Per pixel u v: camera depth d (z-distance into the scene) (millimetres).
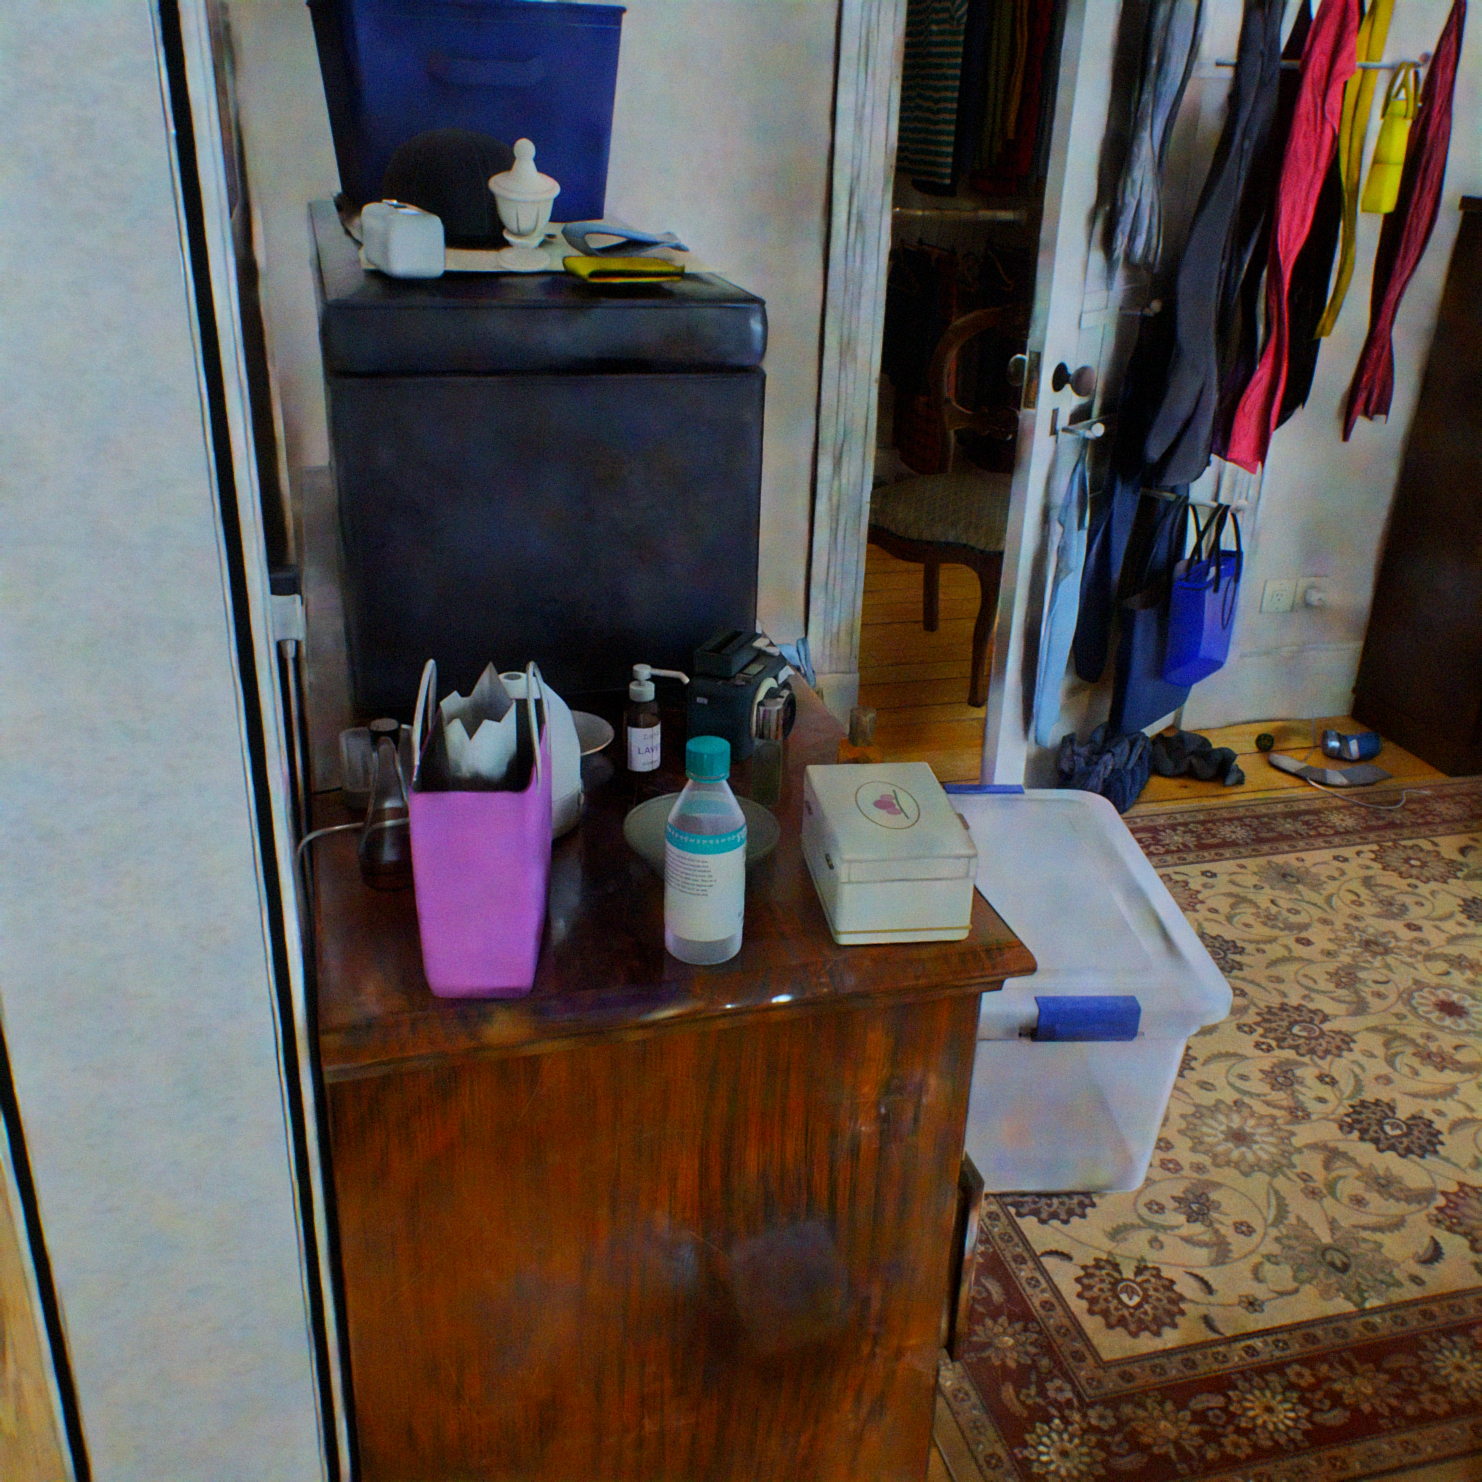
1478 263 3135
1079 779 2956
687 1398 1250
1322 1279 1910
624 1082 1099
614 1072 1092
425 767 1026
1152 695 2989
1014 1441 1666
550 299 1320
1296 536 3421
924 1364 1312
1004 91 4496
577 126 1762
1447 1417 1722
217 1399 1126
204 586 877
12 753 887
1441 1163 2126
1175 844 2989
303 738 2291
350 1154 1059
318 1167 1072
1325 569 3480
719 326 1358
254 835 955
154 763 913
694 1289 1202
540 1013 1035
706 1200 1167
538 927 1059
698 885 1051
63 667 875
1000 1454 1650
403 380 1305
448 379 1314
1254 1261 1934
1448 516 3270
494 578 1400
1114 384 2810
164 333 816
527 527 1388
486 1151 1090
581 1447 1239
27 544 842
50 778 899
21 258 784
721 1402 1263
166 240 798
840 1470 1339
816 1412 1300
